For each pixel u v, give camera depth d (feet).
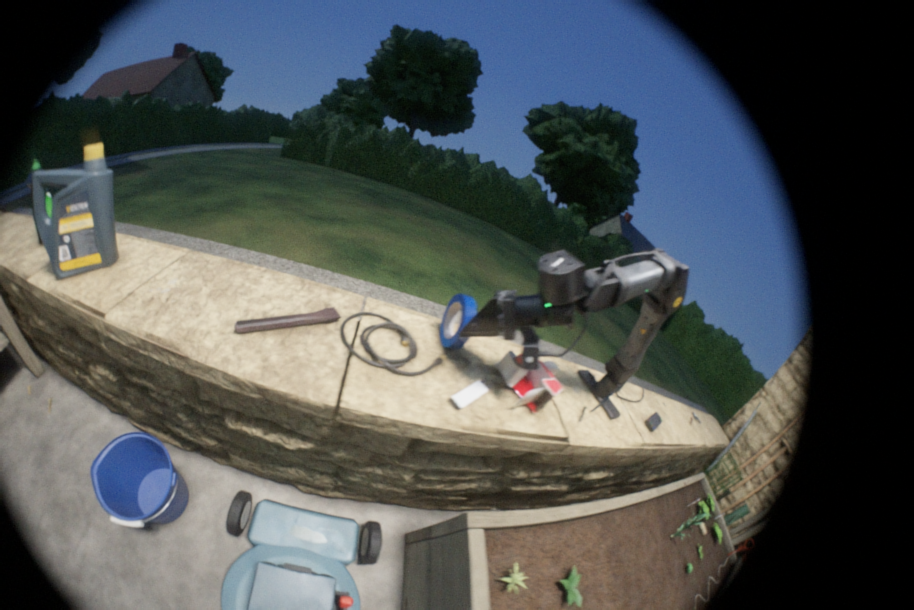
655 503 1.903
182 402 1.404
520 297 1.313
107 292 1.090
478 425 1.327
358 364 1.402
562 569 1.274
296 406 1.200
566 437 1.442
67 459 1.267
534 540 1.481
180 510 1.599
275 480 2.342
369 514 2.375
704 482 2.292
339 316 1.608
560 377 1.990
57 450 1.236
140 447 1.587
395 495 2.213
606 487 2.614
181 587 1.129
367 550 1.788
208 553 1.500
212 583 1.299
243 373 1.111
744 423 2.388
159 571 1.132
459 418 1.324
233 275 1.657
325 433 1.461
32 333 1.297
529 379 1.750
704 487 2.241
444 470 1.726
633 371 1.631
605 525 1.624
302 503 2.254
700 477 2.317
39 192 0.535
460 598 1.096
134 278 1.277
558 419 1.551
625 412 1.916
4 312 0.889
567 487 2.154
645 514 1.772
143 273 1.346
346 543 1.754
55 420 1.415
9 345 1.341
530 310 1.253
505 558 1.345
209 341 1.170
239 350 1.201
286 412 1.391
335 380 1.270
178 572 1.223
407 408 1.273
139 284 1.260
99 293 1.053
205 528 1.668
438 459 1.687
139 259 1.432
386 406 1.243
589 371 2.198
